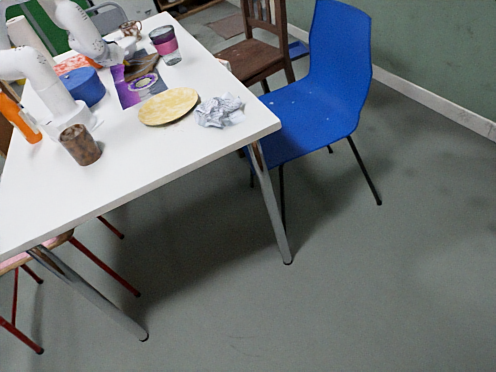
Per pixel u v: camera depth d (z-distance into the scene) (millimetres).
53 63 1671
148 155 900
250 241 1523
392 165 1621
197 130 924
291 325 1216
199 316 1331
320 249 1403
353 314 1187
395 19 1788
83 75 1208
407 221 1389
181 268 1516
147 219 1795
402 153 1659
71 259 1732
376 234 1384
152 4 3707
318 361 1111
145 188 821
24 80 3896
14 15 3373
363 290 1237
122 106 1149
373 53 2079
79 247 1203
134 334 1261
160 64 1328
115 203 813
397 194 1496
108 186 849
